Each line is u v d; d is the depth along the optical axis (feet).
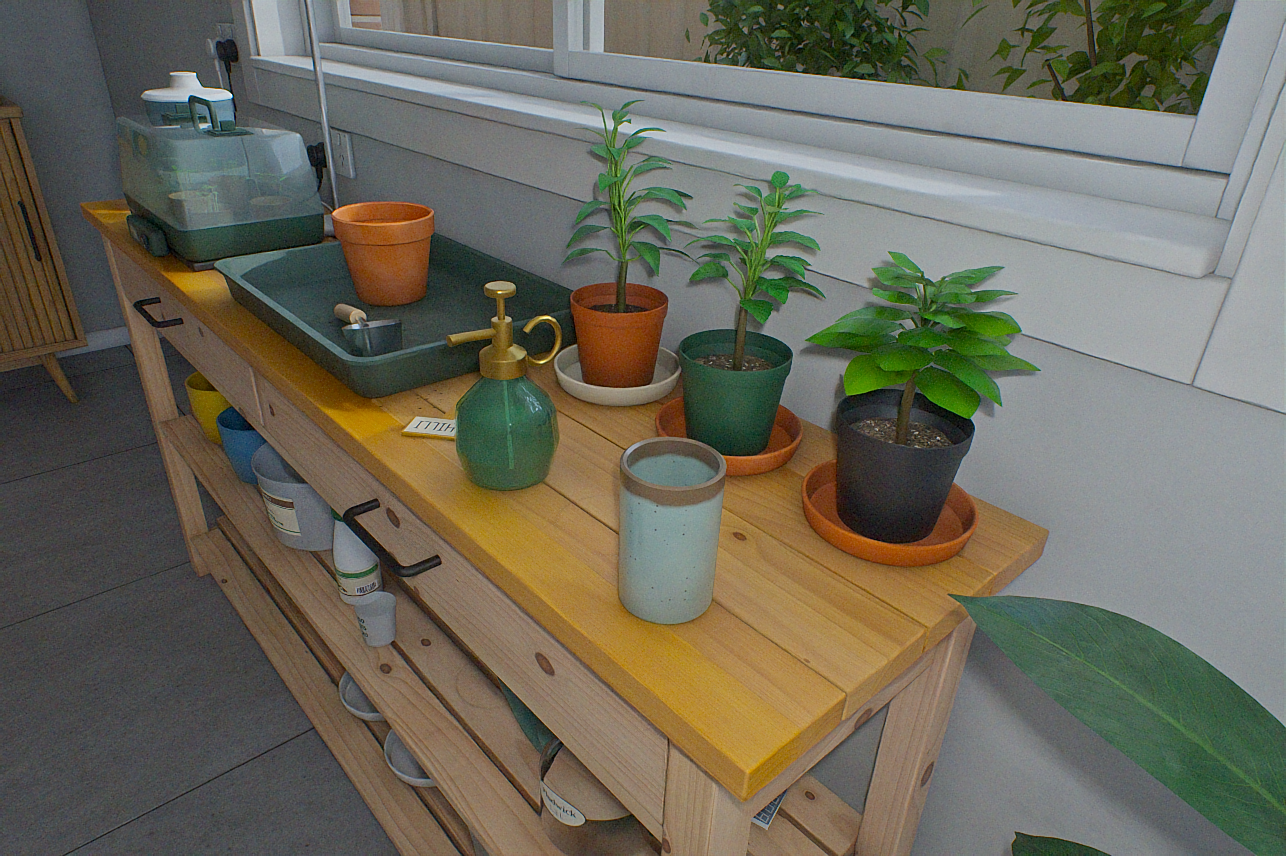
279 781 4.154
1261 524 1.691
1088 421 1.894
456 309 3.179
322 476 2.792
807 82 2.559
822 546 1.891
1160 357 1.706
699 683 1.497
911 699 2.282
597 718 1.789
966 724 2.412
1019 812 2.360
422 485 2.063
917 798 2.452
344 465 2.583
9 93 7.654
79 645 4.951
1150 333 1.708
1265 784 1.090
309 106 4.542
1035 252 1.835
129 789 4.083
